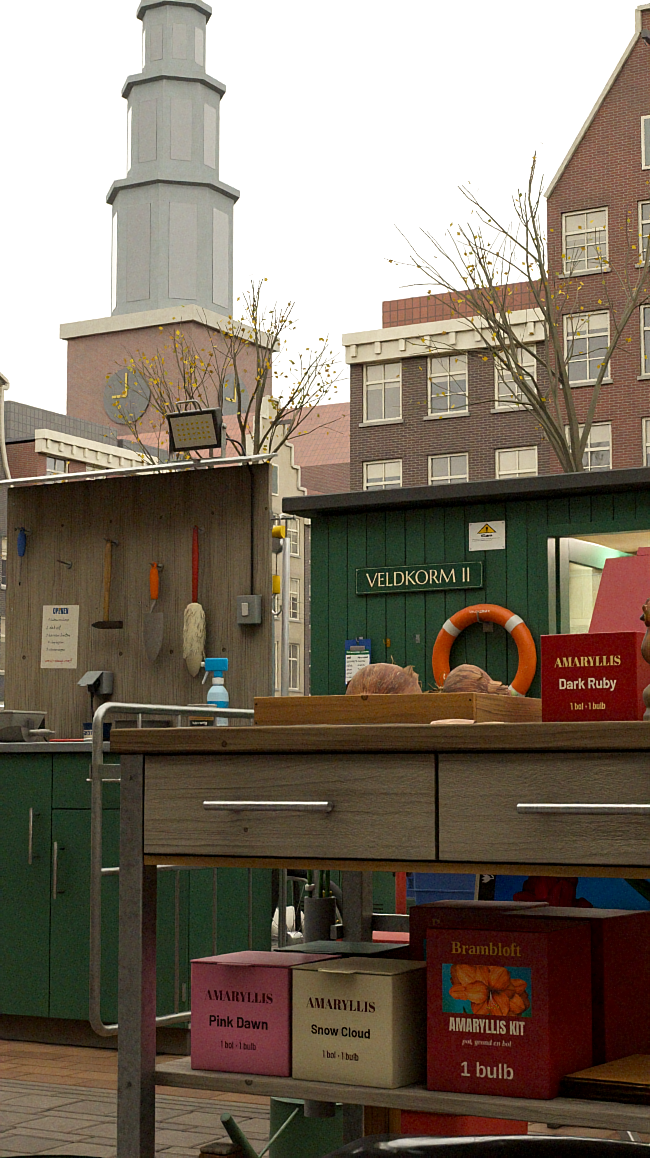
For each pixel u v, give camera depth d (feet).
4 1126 14.103
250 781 7.334
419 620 33.521
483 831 6.823
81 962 18.183
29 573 20.799
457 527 33.312
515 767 6.782
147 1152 7.495
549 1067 6.900
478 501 33.266
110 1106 14.995
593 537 37.807
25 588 20.809
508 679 32.562
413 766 6.987
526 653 32.065
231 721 19.313
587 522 32.087
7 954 18.639
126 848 7.606
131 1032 7.515
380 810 7.039
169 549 19.889
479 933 7.068
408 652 33.574
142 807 7.590
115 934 18.014
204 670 19.533
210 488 19.698
